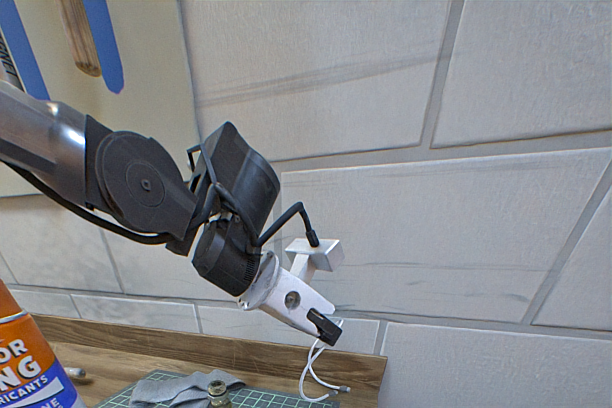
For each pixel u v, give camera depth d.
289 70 0.309
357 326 0.455
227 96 0.341
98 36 0.342
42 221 0.558
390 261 0.384
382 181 0.337
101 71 0.338
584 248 0.309
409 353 0.451
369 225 0.368
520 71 0.256
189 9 0.308
